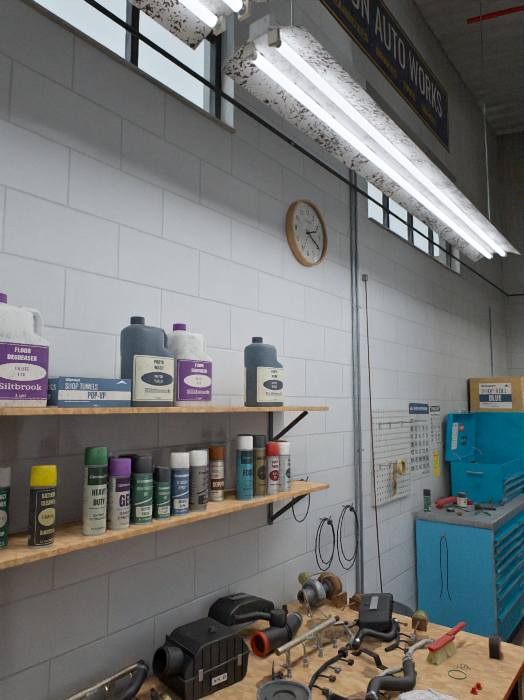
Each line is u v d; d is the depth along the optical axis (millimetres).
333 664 1904
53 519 1353
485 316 5743
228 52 2465
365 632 2078
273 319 2569
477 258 3247
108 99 1852
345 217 3241
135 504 1586
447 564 3585
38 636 1535
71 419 1663
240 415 2326
